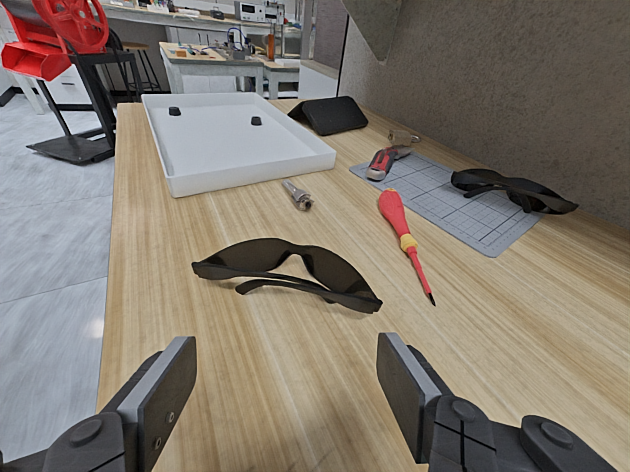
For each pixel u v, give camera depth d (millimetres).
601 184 387
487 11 461
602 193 388
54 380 919
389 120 675
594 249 329
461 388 185
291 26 3294
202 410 160
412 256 272
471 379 191
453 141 560
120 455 58
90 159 2071
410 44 598
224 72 1616
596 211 397
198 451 146
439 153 531
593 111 379
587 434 174
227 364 181
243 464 143
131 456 69
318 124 527
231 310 213
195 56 1571
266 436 153
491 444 63
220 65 1585
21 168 1875
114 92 3291
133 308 206
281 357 188
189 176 314
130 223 280
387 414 168
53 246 1365
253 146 458
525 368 202
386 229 318
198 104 593
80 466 56
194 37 2867
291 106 683
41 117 2567
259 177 365
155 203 311
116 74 3216
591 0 364
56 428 827
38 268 1255
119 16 2481
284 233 294
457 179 375
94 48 1802
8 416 843
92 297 1164
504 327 228
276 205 333
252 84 3915
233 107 618
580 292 270
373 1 577
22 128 2344
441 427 66
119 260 241
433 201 376
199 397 165
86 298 1158
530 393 188
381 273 262
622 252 330
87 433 61
